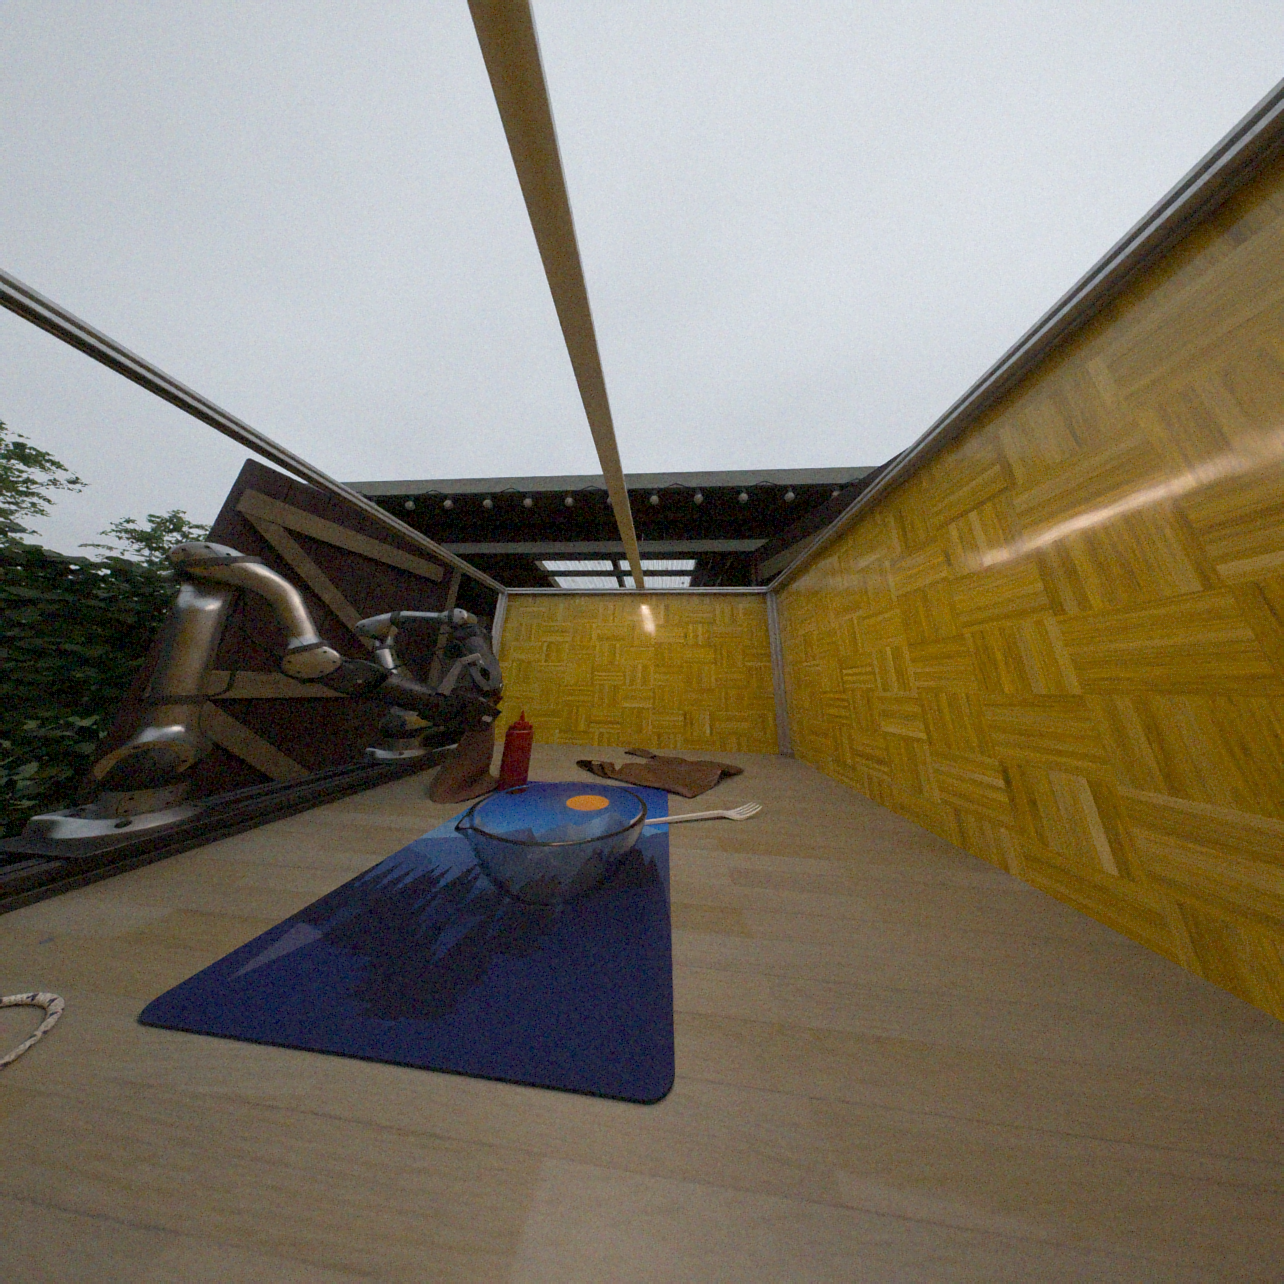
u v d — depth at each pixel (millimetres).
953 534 479
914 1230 130
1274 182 228
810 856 424
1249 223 238
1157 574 279
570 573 2087
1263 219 232
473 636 841
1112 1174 147
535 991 225
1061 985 243
